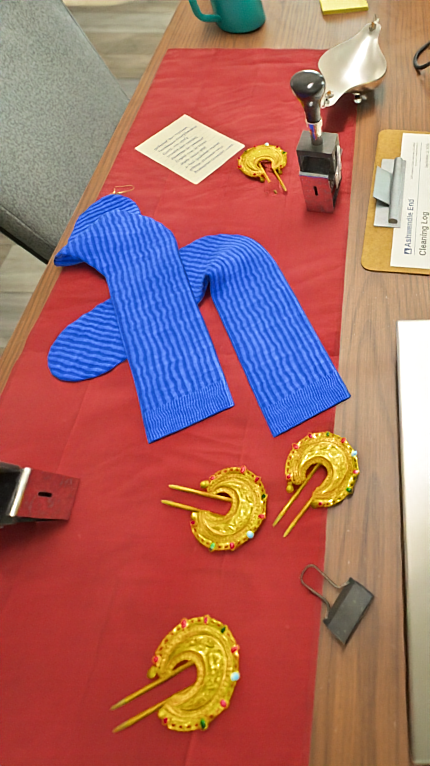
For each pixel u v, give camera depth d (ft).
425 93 2.059
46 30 2.238
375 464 1.203
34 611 1.032
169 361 1.337
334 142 1.486
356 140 1.889
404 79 2.116
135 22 6.932
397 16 2.416
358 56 2.056
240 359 1.347
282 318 1.420
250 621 1.022
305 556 1.089
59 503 1.093
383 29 2.347
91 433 1.245
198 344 1.369
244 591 1.051
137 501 1.148
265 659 0.986
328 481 1.152
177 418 1.249
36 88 2.138
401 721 0.934
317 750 0.912
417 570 0.947
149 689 0.954
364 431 1.249
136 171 1.788
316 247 1.586
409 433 1.097
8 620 1.023
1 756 0.902
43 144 2.103
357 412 1.278
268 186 1.706
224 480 1.154
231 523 1.100
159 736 0.918
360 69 2.059
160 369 1.325
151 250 1.562
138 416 1.268
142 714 0.930
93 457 1.211
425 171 1.774
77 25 2.520
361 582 1.063
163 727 0.926
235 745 0.911
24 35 2.099
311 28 2.352
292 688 0.960
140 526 1.119
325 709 0.944
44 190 2.059
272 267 1.524
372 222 1.638
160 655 0.990
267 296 1.461
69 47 2.402
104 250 1.522
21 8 2.085
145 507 1.142
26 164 1.973
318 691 0.960
